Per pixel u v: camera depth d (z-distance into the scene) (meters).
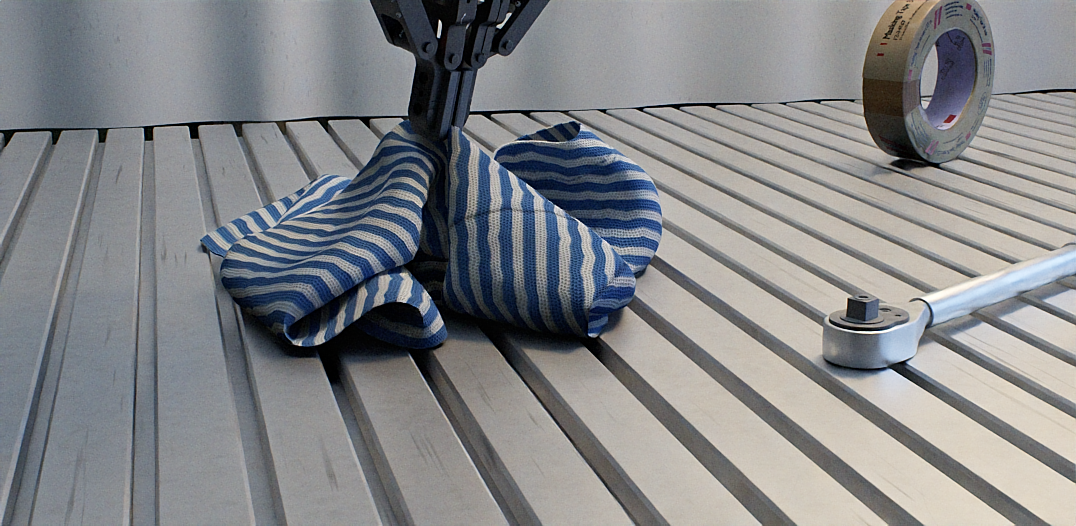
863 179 0.995
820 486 0.454
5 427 0.503
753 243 0.788
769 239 0.798
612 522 0.427
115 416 0.515
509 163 0.724
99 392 0.540
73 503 0.439
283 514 0.433
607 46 1.311
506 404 0.529
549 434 0.499
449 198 0.640
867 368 0.570
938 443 0.492
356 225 0.631
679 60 1.354
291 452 0.481
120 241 0.786
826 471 0.486
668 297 0.677
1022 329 0.628
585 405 0.528
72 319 0.636
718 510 0.436
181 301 0.666
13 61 1.174
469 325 0.630
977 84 1.057
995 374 0.582
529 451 0.483
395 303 0.606
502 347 0.626
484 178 0.643
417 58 0.658
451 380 0.556
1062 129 1.211
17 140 1.129
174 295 0.677
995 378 0.561
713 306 0.680
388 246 0.616
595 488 0.452
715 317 0.644
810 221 0.845
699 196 0.918
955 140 1.050
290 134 1.189
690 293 0.710
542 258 0.615
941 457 0.483
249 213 0.791
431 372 0.590
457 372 0.565
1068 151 1.099
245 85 1.230
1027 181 0.975
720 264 0.741
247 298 0.623
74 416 0.514
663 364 0.577
